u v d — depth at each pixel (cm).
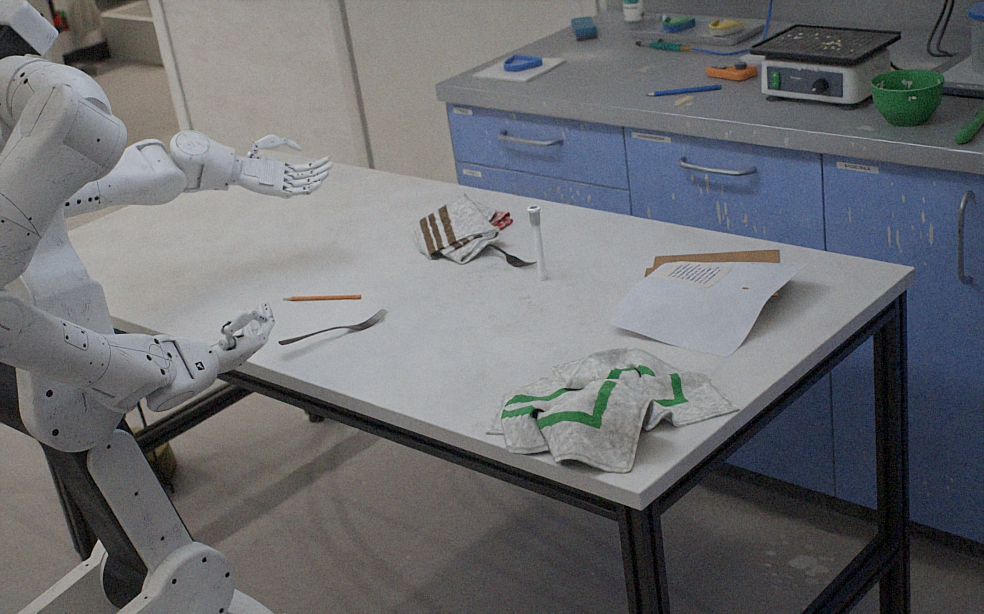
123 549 222.0
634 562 190.8
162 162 247.4
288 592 299.1
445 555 303.4
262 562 310.7
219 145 252.7
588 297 237.6
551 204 279.2
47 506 345.9
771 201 264.9
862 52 252.7
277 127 469.5
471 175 319.1
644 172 283.5
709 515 303.0
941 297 248.3
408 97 418.9
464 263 258.0
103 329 202.9
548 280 246.2
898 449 242.2
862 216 252.6
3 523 341.5
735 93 275.4
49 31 191.4
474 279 251.1
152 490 219.3
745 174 263.3
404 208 288.7
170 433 330.0
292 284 260.7
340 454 348.9
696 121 266.1
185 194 316.5
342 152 451.2
